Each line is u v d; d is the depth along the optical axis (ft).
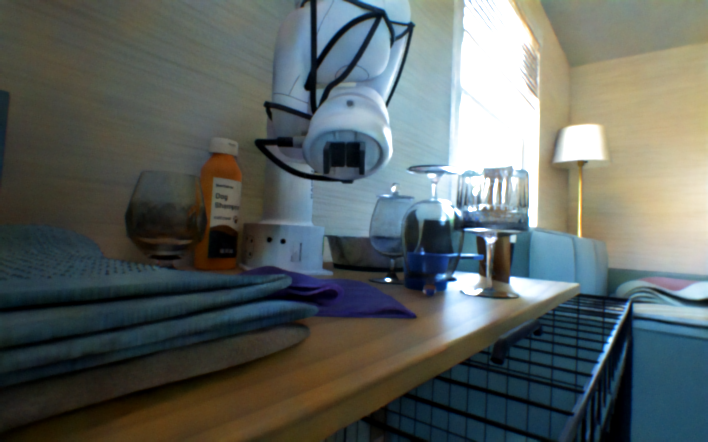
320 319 0.963
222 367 0.554
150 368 0.474
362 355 0.690
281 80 1.312
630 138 10.876
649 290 4.661
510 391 2.670
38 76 1.661
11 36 1.587
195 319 0.525
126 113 1.945
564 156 8.799
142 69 2.003
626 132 10.943
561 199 10.920
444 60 4.838
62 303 0.488
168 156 2.119
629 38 10.066
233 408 0.457
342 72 1.403
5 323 0.381
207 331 0.545
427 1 4.474
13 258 0.883
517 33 7.224
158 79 2.069
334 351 0.705
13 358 0.349
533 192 8.425
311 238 1.982
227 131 2.410
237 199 2.051
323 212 3.112
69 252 1.022
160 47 2.075
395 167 3.952
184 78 2.184
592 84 11.545
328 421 0.504
